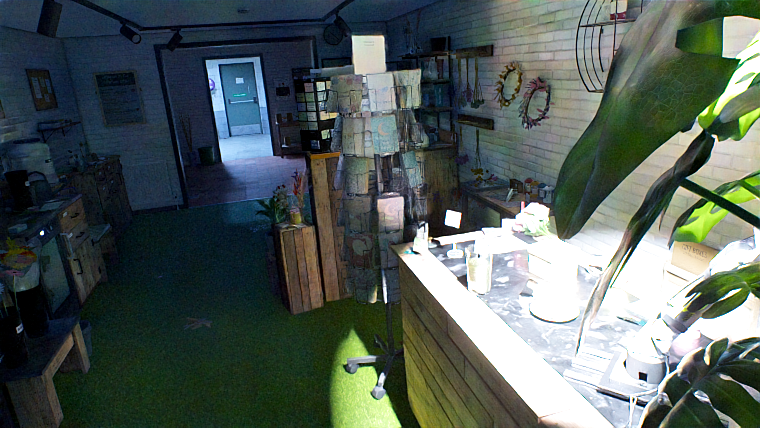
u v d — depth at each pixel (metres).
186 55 9.858
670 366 1.283
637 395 1.208
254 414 2.651
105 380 3.064
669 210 2.624
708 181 2.371
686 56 0.232
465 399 1.764
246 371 3.040
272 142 10.725
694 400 0.613
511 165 4.186
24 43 5.046
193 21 5.428
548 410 1.218
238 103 14.626
